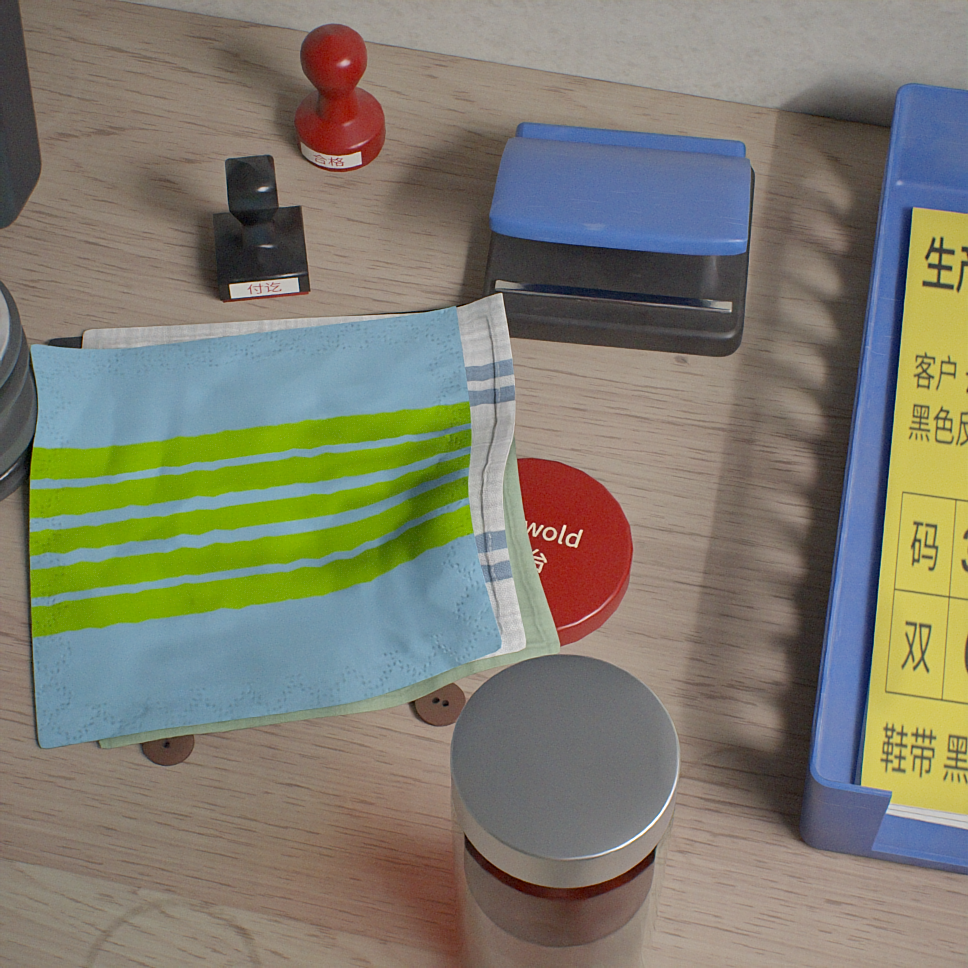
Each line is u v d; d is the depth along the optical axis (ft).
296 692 2.928
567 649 2.975
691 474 3.123
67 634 2.978
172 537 3.056
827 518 3.082
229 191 3.134
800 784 2.867
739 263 3.256
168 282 3.311
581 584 2.947
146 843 2.829
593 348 3.241
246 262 3.250
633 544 3.062
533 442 3.153
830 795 2.655
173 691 2.927
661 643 2.979
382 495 3.069
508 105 3.494
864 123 3.473
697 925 2.766
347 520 3.061
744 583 3.028
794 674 2.953
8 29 2.824
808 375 3.212
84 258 3.336
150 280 3.313
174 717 2.905
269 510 3.078
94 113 3.491
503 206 3.083
